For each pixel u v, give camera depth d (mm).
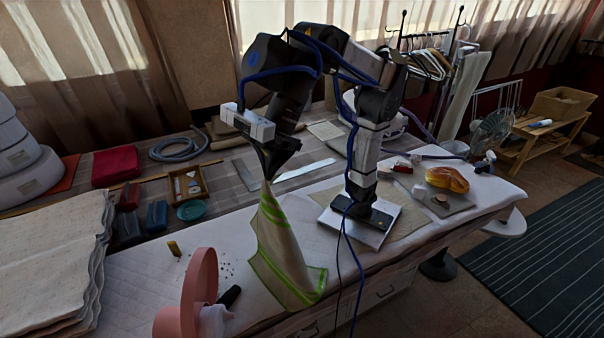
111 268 729
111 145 1333
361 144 665
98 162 1112
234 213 885
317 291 626
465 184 915
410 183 984
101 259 730
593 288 1548
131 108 1291
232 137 1295
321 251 757
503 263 1692
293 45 426
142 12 1107
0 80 1043
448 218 845
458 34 2045
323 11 1484
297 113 430
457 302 1506
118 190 1028
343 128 1397
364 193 728
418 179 1002
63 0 981
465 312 1461
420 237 789
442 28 1937
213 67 1383
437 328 1399
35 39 1026
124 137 1330
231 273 704
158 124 1371
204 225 845
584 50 2645
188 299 515
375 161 702
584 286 1559
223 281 688
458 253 1767
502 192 937
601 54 2676
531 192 2230
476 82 1824
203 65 1357
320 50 379
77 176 1109
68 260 672
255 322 610
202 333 528
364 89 614
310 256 746
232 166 1142
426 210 876
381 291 1382
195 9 1215
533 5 2204
